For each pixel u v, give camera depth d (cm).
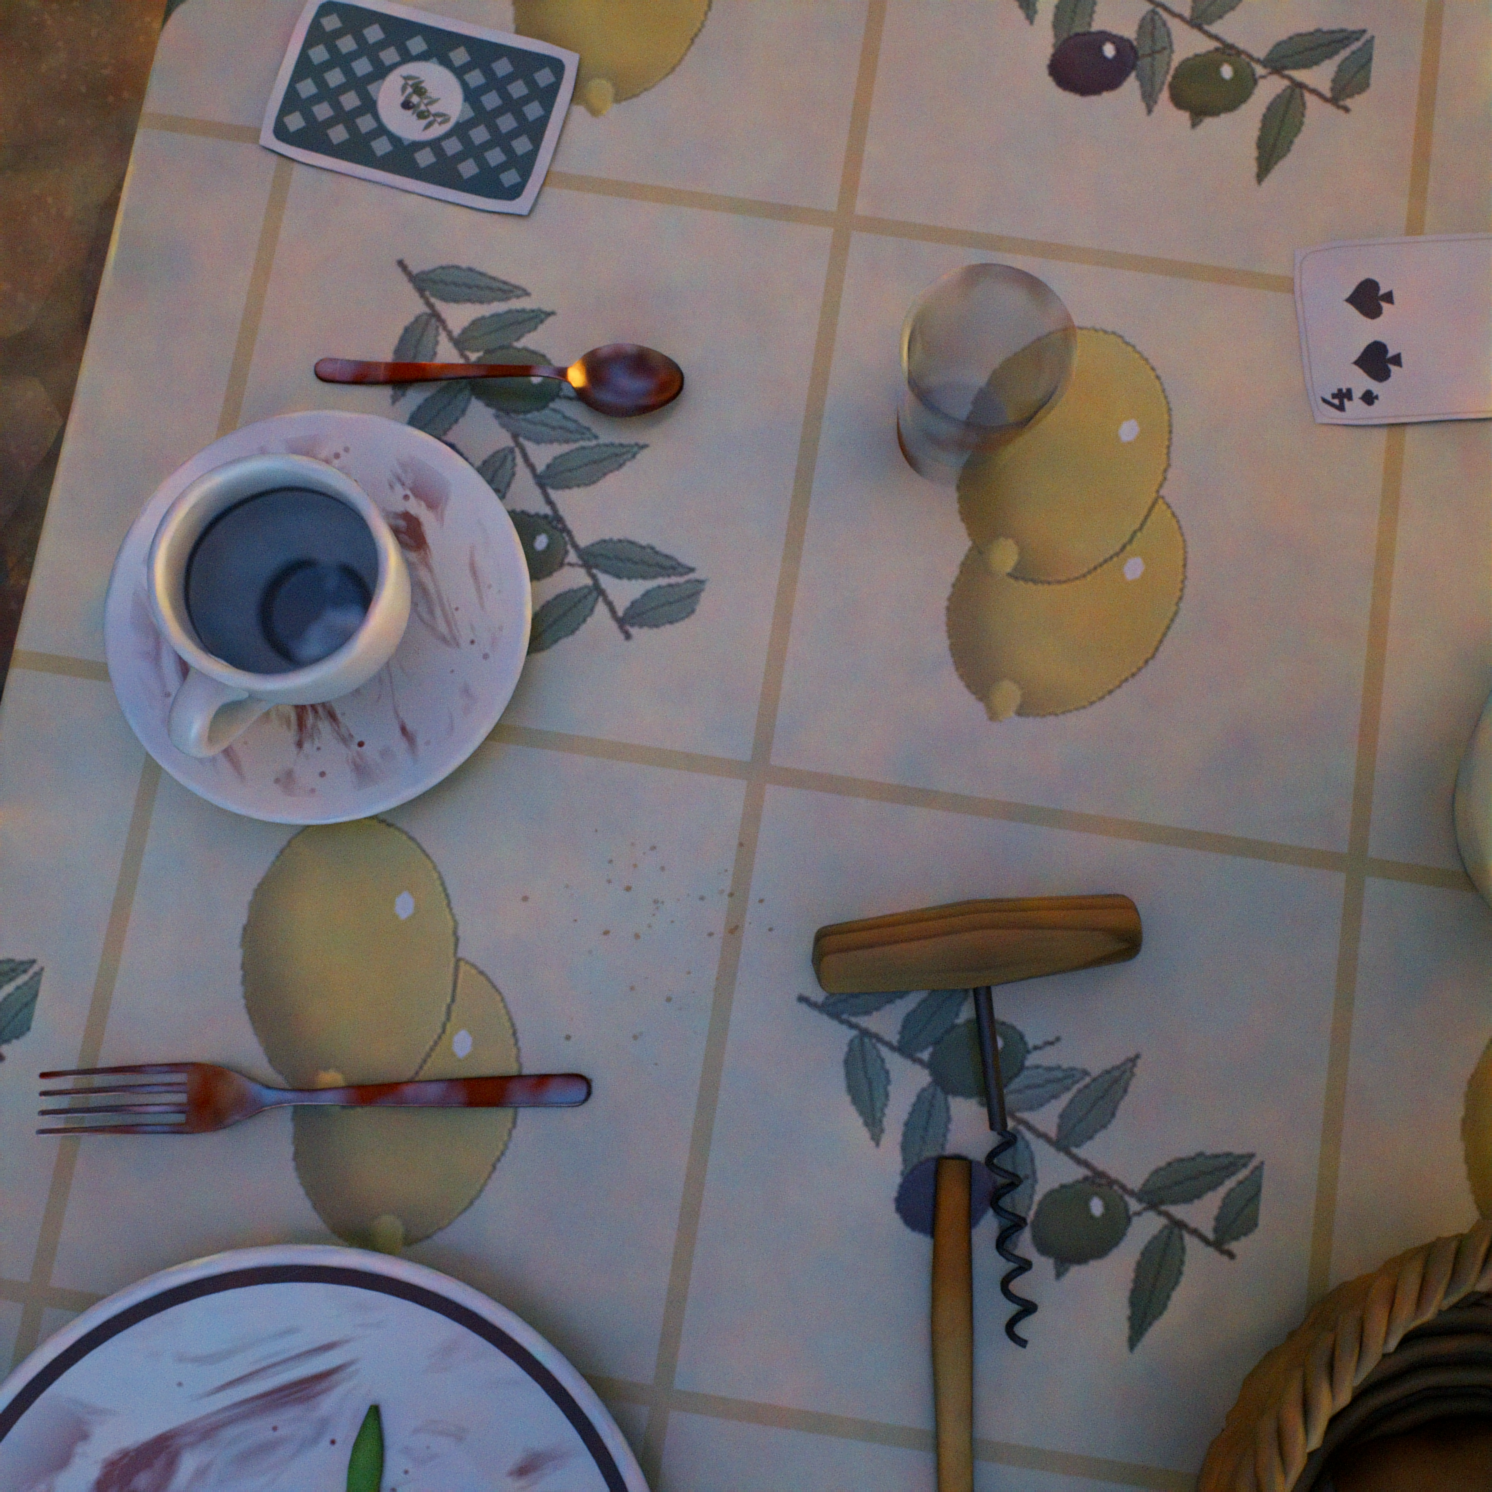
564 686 43.8
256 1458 39.8
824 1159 41.7
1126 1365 40.8
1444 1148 41.7
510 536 42.8
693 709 43.7
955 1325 40.1
